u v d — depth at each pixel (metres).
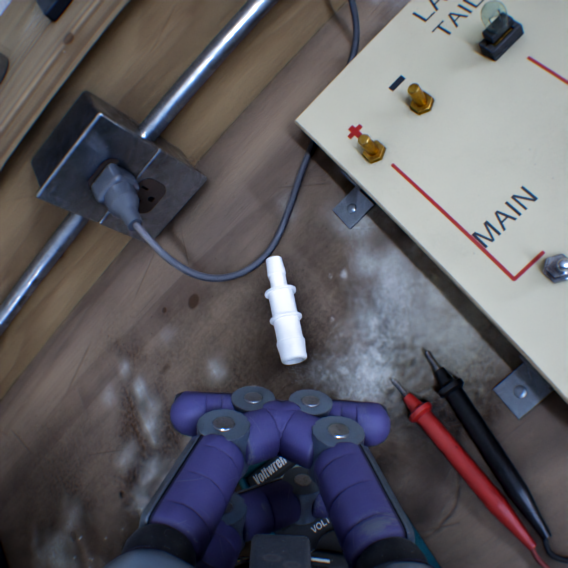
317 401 0.220
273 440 0.203
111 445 0.469
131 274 0.510
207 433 0.193
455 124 0.310
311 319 0.391
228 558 0.195
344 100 0.359
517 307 0.267
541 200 0.273
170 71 0.412
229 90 0.457
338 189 0.407
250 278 0.431
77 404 0.508
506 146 0.290
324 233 0.404
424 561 0.146
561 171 0.271
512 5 0.308
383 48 0.353
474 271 0.284
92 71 0.376
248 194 0.454
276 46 0.449
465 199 0.296
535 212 0.273
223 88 0.453
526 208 0.276
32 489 0.517
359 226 0.389
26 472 0.529
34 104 0.348
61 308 0.536
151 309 0.483
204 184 0.487
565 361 0.248
